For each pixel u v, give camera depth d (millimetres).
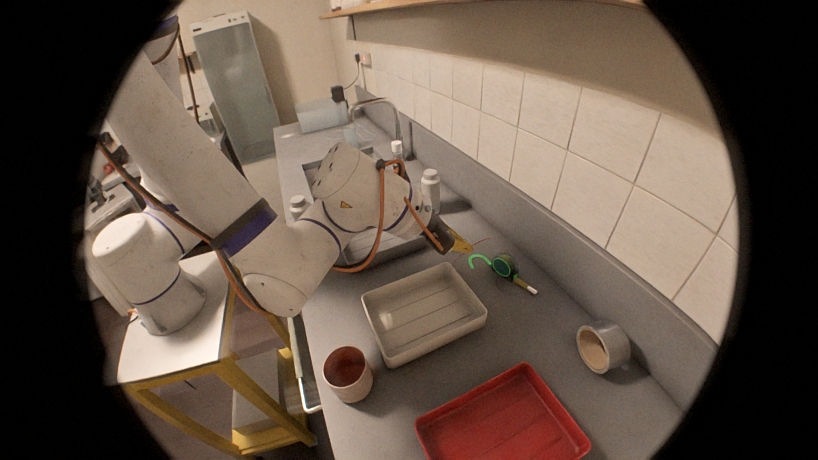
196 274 849
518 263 756
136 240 567
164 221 643
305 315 675
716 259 348
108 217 1357
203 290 769
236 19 1577
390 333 620
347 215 466
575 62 477
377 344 605
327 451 1171
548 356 555
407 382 539
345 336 625
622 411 454
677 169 375
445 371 551
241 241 375
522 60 589
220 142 1843
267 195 2344
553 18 480
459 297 681
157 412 670
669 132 368
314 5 1986
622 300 522
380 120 1594
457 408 492
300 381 604
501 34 614
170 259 660
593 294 589
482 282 715
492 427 463
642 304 481
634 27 356
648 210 440
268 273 391
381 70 1373
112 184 1602
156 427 1203
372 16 1262
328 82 2365
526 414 473
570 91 505
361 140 1507
